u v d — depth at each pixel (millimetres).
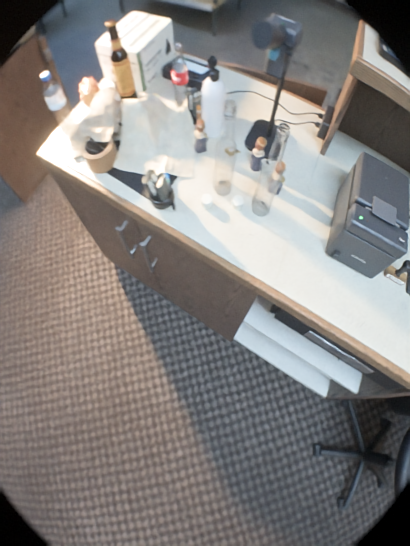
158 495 1046
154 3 2610
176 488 1058
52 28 2551
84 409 1169
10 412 1148
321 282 577
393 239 462
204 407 1178
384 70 423
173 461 1097
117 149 718
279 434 1133
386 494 1005
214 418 1161
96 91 731
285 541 971
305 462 1087
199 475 1077
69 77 2090
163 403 1184
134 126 698
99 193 681
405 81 419
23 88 1245
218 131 717
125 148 715
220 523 1007
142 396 1194
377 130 680
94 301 1358
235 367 1240
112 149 663
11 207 1586
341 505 979
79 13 2642
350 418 1147
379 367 528
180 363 1247
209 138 733
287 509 1020
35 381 1207
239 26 2372
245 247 608
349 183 565
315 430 1135
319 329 560
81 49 2268
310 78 2058
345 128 739
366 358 533
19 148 1393
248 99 799
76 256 1452
